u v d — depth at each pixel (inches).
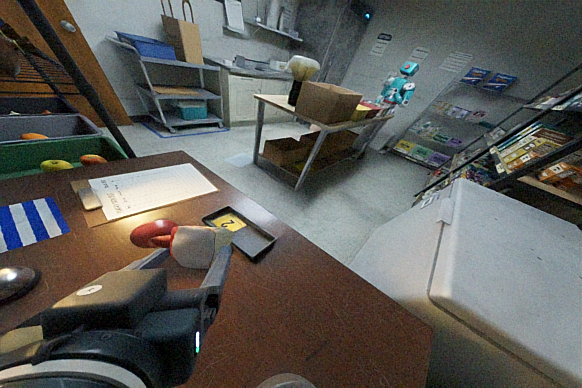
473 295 15.16
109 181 19.98
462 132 101.70
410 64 69.55
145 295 3.46
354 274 18.02
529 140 43.38
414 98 105.77
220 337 12.05
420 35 90.05
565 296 17.50
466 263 17.96
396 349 13.80
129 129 76.74
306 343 12.84
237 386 10.54
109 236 15.53
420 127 112.22
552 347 13.16
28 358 2.30
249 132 102.70
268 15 82.59
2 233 13.79
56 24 49.44
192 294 4.27
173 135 81.09
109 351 2.56
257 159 74.88
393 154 129.97
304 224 56.72
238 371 11.02
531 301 16.06
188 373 3.32
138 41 54.38
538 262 20.76
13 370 2.16
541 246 23.60
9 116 27.48
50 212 15.96
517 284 17.30
